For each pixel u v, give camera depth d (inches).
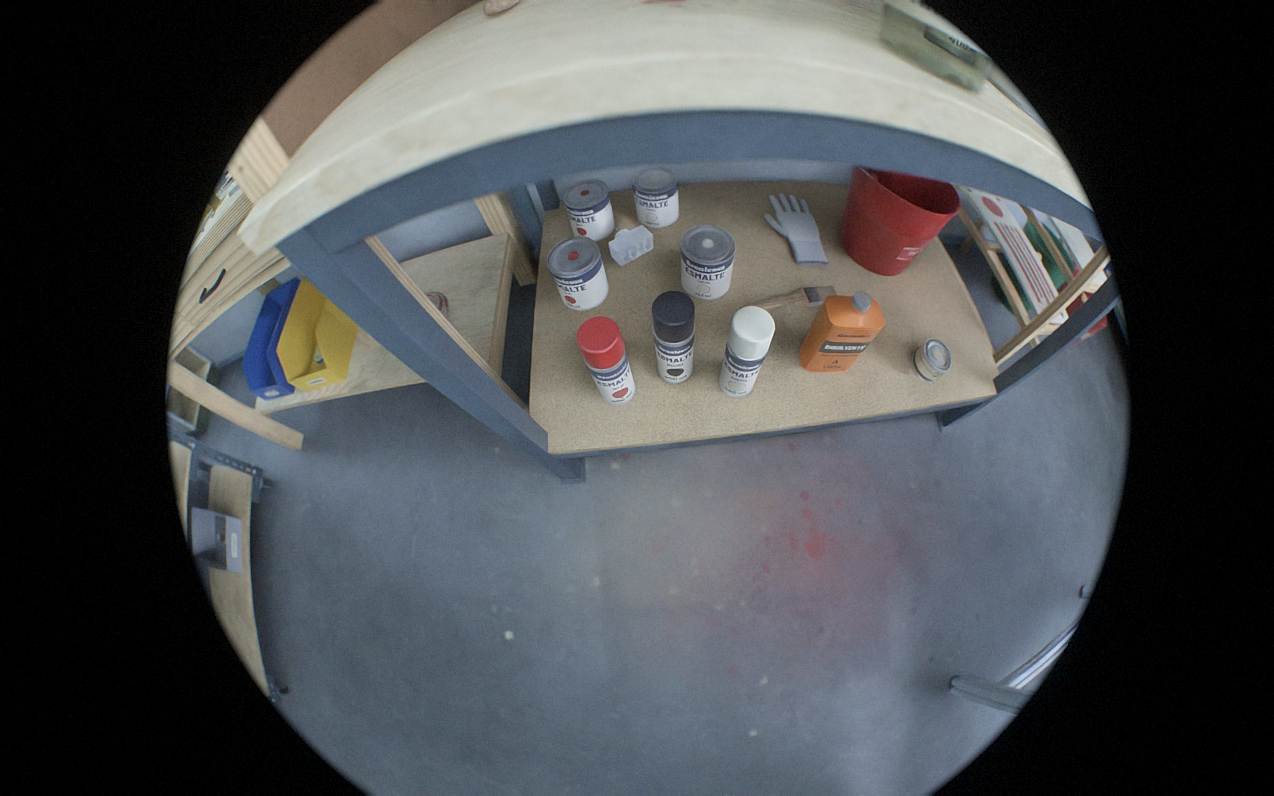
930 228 22.88
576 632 30.97
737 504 34.38
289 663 27.74
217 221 6.93
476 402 17.51
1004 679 17.44
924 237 24.18
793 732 25.30
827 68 4.40
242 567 27.32
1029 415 33.84
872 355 27.80
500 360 33.23
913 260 31.25
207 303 11.78
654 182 30.48
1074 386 34.08
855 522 32.58
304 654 28.73
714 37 4.82
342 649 29.66
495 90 4.61
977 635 25.58
